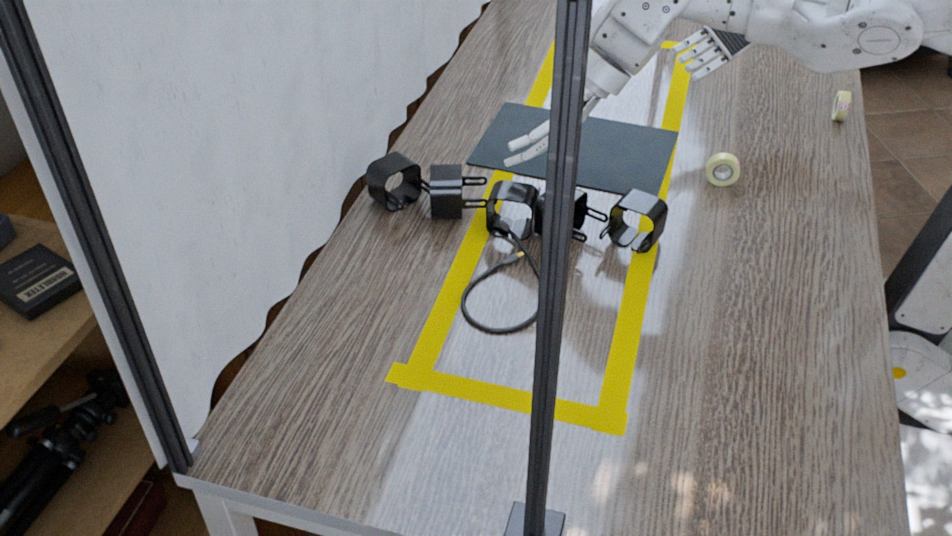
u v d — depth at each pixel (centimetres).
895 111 314.5
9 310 103.6
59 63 70.3
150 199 87.5
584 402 106.2
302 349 113.6
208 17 91.6
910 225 261.6
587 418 104.2
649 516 93.6
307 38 112.9
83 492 118.6
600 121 157.7
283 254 117.5
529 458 81.7
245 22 97.2
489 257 128.1
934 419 152.2
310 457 100.0
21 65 63.8
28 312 101.1
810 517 93.4
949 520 144.5
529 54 179.5
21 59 63.4
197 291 101.1
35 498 114.6
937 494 143.4
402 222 134.9
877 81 332.3
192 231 97.3
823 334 115.1
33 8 66.6
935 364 144.5
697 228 133.3
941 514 144.2
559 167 59.7
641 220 134.9
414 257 128.2
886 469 98.2
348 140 137.8
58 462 119.3
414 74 161.5
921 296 141.6
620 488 96.5
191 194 95.2
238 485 97.1
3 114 131.2
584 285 123.1
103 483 119.8
